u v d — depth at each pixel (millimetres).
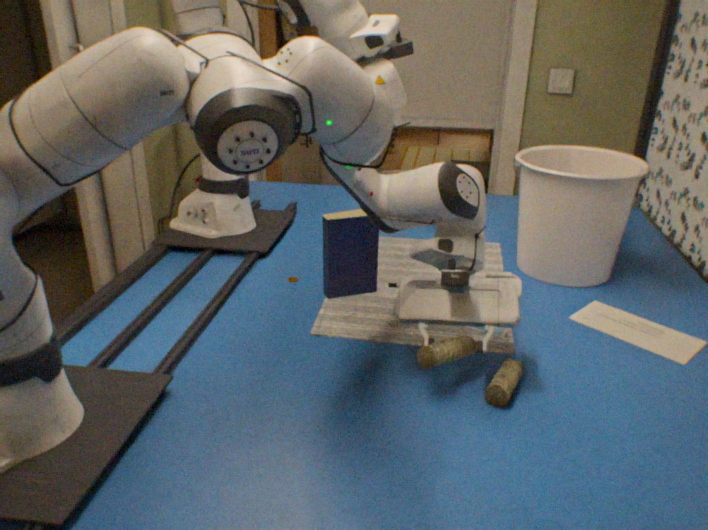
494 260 1432
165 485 762
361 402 924
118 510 724
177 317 1161
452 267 921
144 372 945
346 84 713
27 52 3195
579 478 784
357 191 930
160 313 1175
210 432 855
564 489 766
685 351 1073
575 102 2142
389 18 986
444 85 2701
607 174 1393
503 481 777
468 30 2594
